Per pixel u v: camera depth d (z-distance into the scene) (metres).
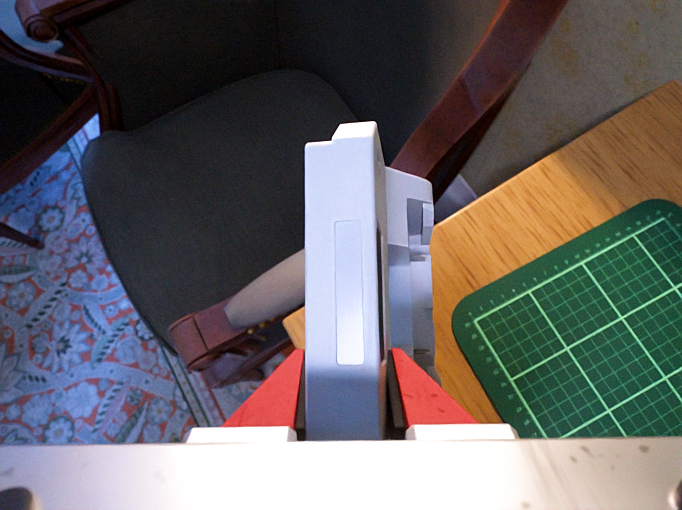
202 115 0.807
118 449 0.053
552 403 0.315
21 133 0.897
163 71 0.778
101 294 1.160
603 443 0.054
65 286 1.173
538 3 0.344
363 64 0.717
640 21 0.415
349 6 0.657
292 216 0.728
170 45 0.747
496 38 0.372
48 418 1.071
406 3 0.539
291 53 0.835
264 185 0.742
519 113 0.651
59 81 0.905
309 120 0.789
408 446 0.053
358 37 0.683
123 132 0.823
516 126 0.675
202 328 0.461
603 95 0.499
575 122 0.560
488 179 0.843
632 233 0.349
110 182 0.775
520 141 0.686
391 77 0.651
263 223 0.724
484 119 0.464
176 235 0.724
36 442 1.056
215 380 0.750
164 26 0.720
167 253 0.719
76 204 1.246
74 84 0.938
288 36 0.799
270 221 0.725
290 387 0.091
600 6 0.443
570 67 0.519
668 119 0.380
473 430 0.075
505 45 0.373
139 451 0.053
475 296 0.342
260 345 0.616
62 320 1.145
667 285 0.335
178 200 0.742
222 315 0.467
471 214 0.365
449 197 0.987
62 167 1.287
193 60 0.787
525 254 0.352
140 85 0.788
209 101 0.833
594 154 0.374
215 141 0.775
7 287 1.182
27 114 0.879
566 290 0.339
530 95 0.608
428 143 0.469
